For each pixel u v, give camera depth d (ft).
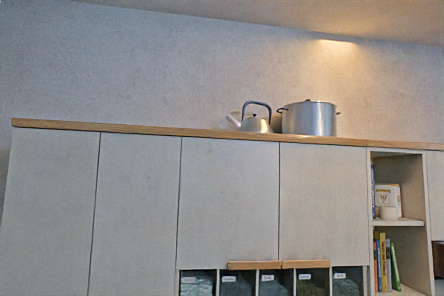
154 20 4.847
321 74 5.264
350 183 3.916
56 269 3.182
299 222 3.727
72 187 3.312
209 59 4.929
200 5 4.653
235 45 5.042
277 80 5.099
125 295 3.270
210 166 3.617
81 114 4.463
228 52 5.004
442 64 5.757
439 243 3.912
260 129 4.144
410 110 5.500
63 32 4.566
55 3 4.599
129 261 3.321
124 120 4.565
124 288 3.277
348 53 5.417
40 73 4.432
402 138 5.396
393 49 5.602
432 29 5.147
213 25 5.018
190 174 3.562
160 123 4.656
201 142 3.634
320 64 5.285
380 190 4.484
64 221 3.254
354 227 3.849
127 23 4.761
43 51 4.479
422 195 4.129
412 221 4.054
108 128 3.414
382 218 4.150
